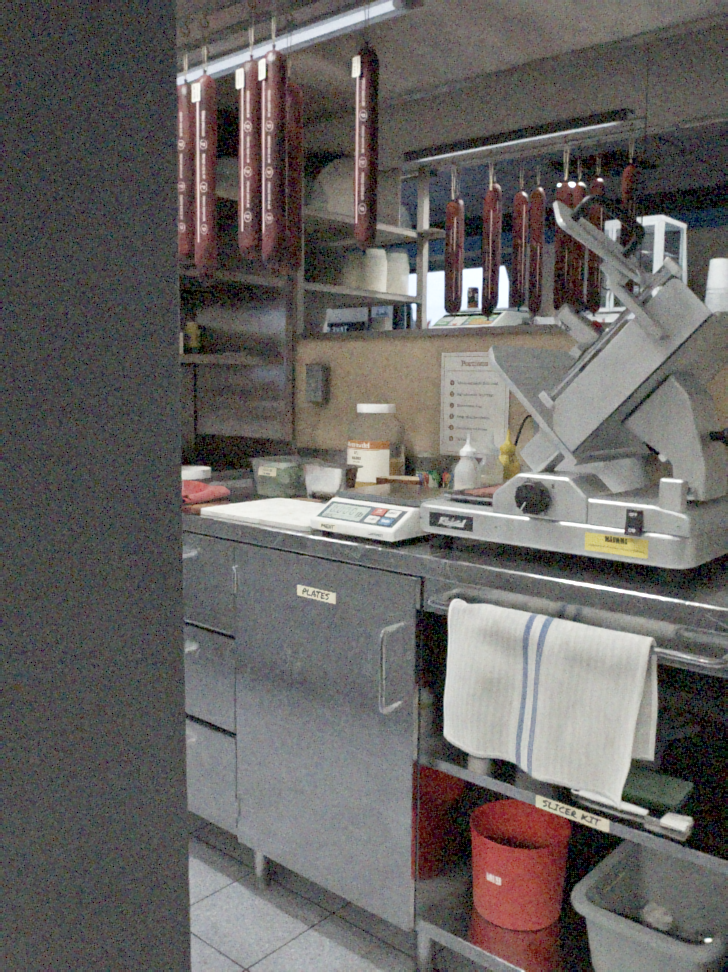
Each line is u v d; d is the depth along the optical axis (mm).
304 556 1807
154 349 306
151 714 319
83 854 302
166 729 325
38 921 290
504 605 1515
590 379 1439
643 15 1888
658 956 1439
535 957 1593
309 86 2390
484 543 1725
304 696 1844
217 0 1841
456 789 1783
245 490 2508
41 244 271
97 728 302
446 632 1704
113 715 306
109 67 282
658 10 1860
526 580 1456
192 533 2054
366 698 1725
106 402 293
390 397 2594
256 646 1933
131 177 293
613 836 2028
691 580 1415
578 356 1953
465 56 2153
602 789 1361
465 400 2411
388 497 1769
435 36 2028
